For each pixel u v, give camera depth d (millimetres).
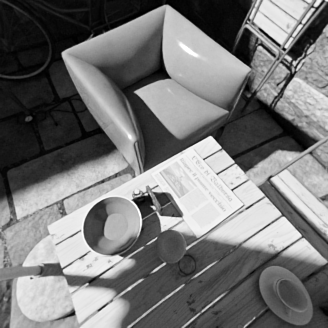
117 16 2002
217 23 1930
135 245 708
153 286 657
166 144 1186
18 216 1486
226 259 684
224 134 1738
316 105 1447
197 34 1170
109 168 1628
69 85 2018
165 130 1195
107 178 1592
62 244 717
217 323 617
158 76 1382
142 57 1258
